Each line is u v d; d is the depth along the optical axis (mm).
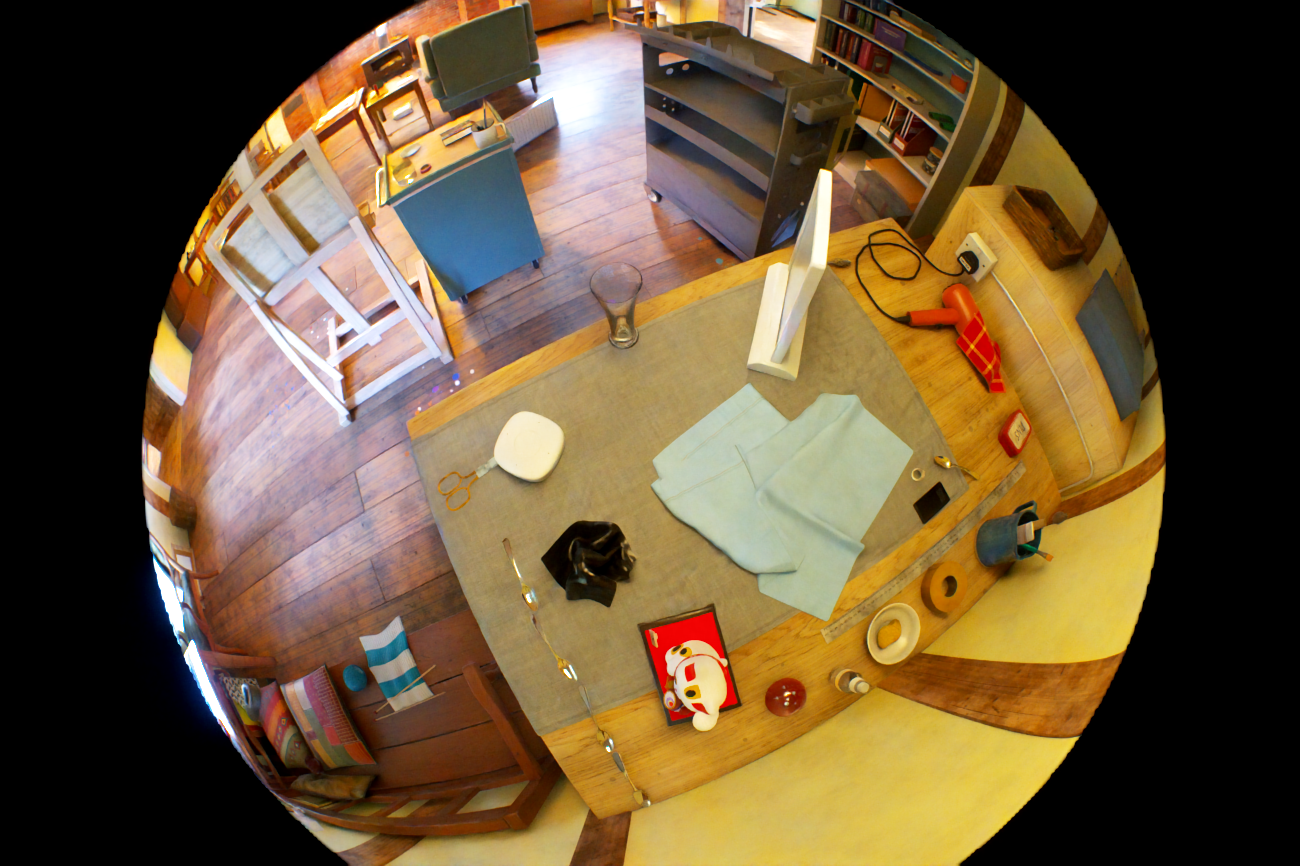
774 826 421
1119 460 531
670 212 2022
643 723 694
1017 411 795
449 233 1469
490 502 797
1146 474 349
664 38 960
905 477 796
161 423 1631
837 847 301
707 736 685
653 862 429
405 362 1780
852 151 2072
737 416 829
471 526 786
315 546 1623
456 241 1526
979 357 818
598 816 638
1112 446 554
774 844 374
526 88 2470
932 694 521
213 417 1826
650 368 858
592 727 692
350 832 568
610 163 2139
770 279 879
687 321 884
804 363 858
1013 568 727
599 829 588
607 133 2227
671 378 852
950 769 317
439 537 1638
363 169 2323
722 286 907
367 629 1533
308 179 865
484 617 742
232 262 852
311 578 1583
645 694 708
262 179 654
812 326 880
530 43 1955
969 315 813
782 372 824
